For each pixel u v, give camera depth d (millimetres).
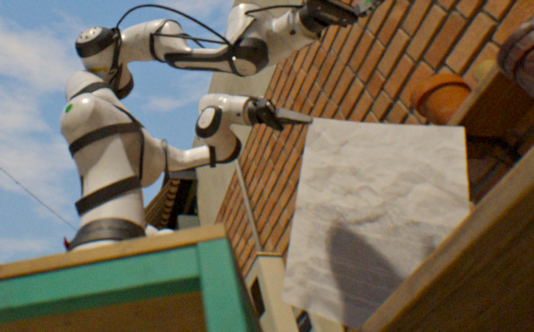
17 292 427
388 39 1618
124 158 748
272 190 2517
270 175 2563
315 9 894
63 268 434
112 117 794
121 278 407
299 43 955
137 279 402
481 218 534
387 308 679
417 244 860
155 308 487
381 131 1035
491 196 523
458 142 922
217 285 376
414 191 913
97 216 664
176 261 405
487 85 1029
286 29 957
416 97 1242
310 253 937
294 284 908
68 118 778
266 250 2499
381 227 911
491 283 601
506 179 507
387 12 1641
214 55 965
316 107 2093
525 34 570
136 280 402
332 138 1088
